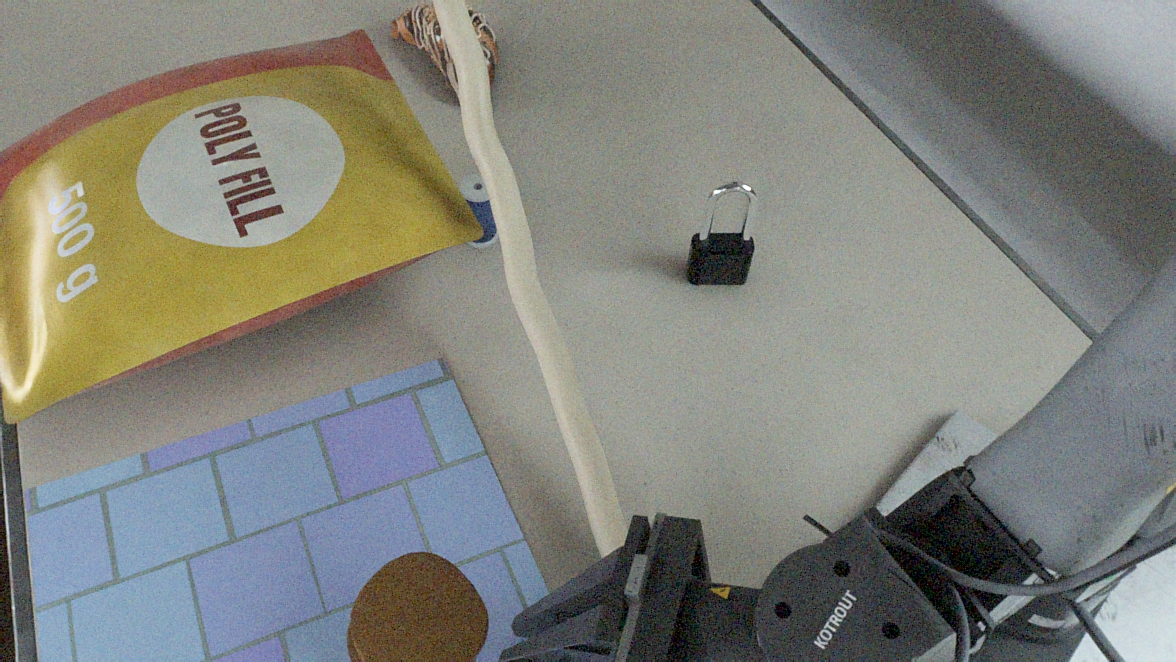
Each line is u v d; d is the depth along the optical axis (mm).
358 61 806
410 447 673
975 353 744
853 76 1502
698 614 448
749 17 1040
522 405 700
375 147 706
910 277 794
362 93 757
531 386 711
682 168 875
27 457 660
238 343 730
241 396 698
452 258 794
